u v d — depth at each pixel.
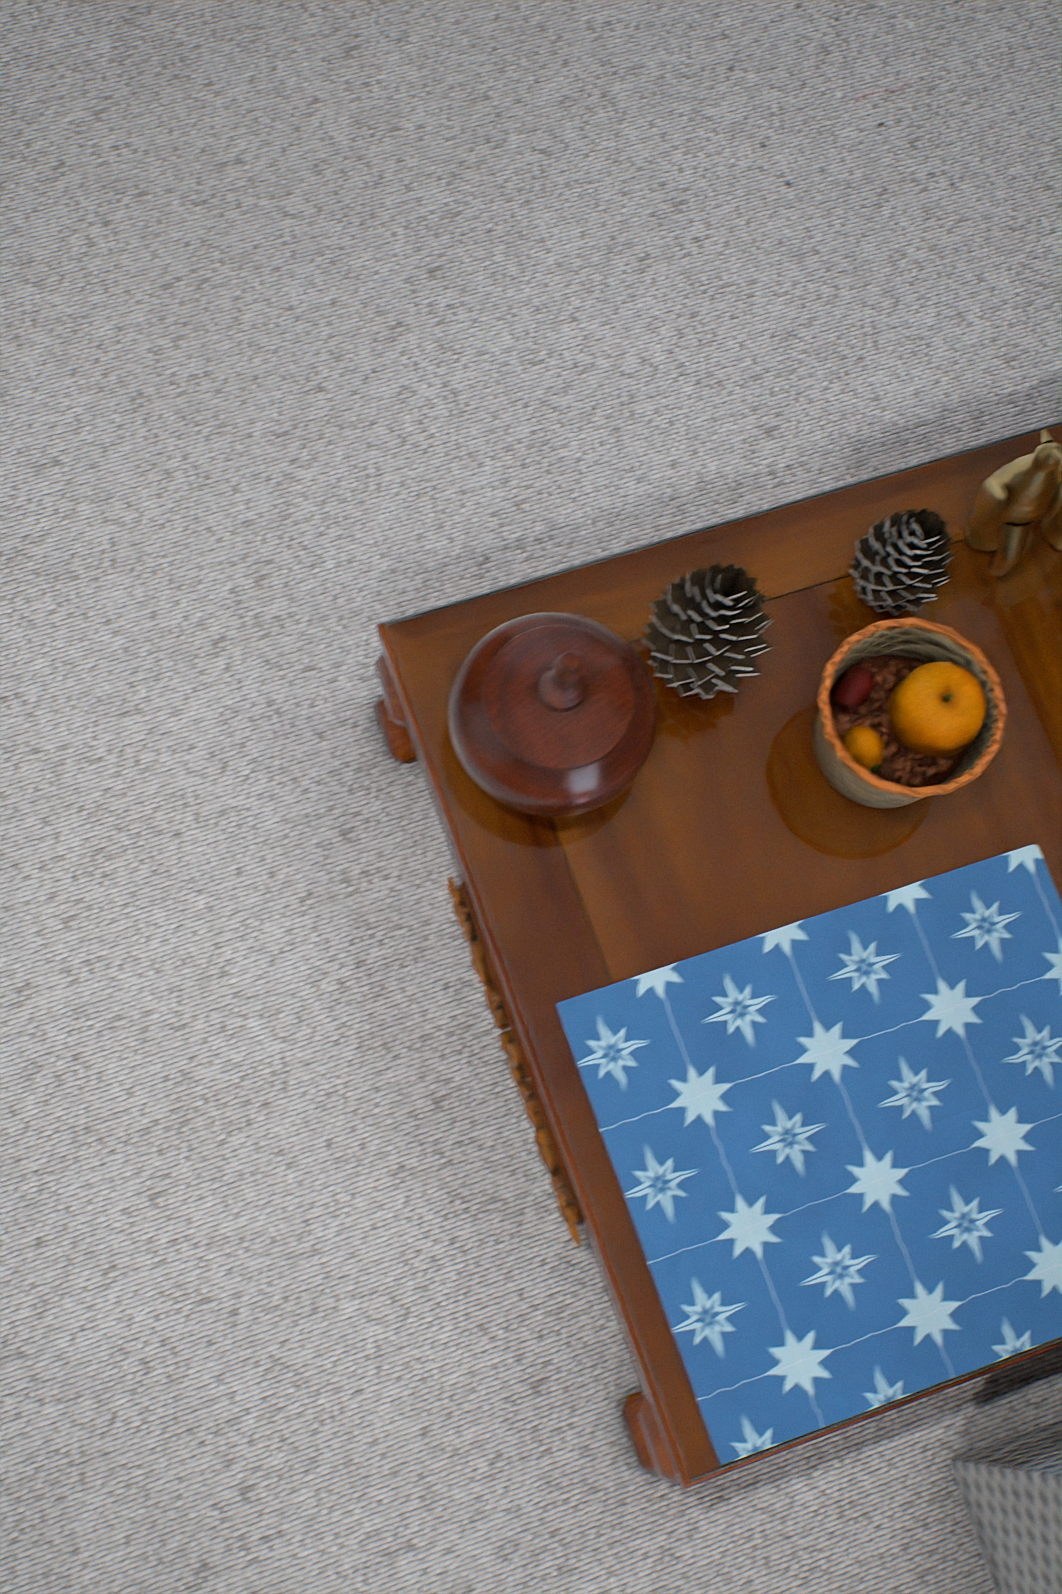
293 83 1.804
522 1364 1.550
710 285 1.791
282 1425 1.524
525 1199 1.581
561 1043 1.423
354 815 1.645
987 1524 1.506
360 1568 1.504
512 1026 1.488
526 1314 1.560
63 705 1.646
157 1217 1.553
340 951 1.616
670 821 1.470
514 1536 1.519
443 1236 1.569
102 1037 1.583
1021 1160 1.423
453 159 1.799
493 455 1.733
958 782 1.393
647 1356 1.375
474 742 1.394
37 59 1.787
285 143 1.788
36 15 1.798
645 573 1.515
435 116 1.808
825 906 1.464
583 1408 1.546
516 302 1.770
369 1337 1.545
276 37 1.814
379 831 1.643
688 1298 1.380
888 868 1.476
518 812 1.461
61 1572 1.485
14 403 1.706
